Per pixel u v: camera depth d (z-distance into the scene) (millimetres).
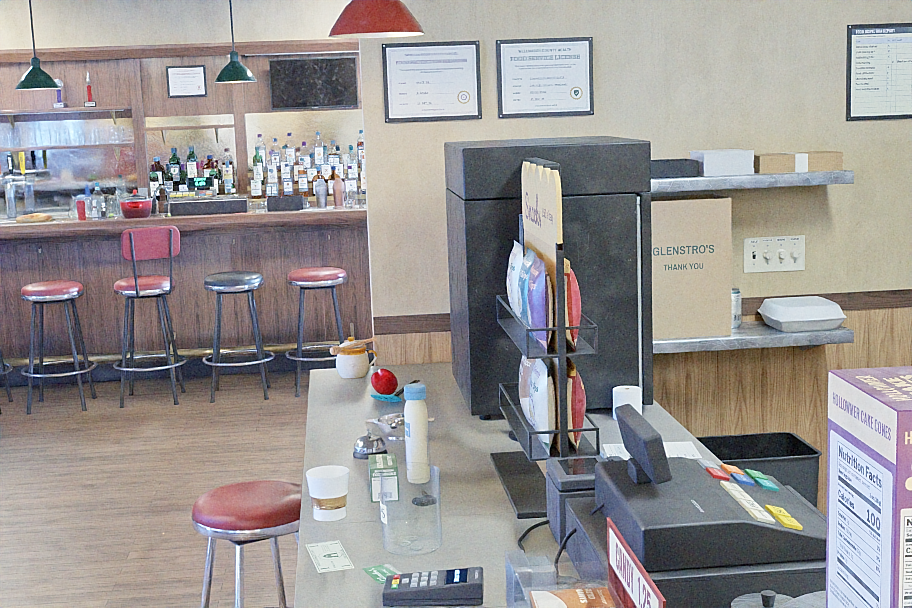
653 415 3347
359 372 3914
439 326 4104
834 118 4128
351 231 8386
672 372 4212
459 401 3579
